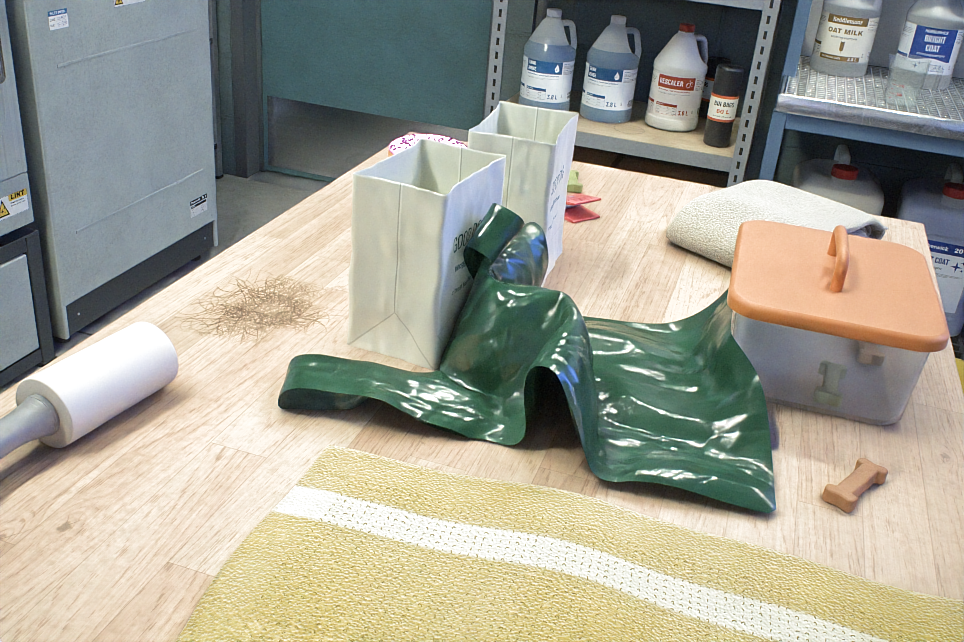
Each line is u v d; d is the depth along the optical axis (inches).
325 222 41.61
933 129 89.94
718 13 114.17
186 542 23.01
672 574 23.22
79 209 92.17
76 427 25.24
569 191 47.67
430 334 30.76
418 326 30.95
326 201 43.85
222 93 139.39
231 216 130.18
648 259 40.97
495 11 103.80
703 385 31.30
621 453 27.66
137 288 104.50
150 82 98.35
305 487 24.93
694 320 34.46
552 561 23.28
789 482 27.29
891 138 91.69
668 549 23.97
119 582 21.66
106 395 25.98
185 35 102.29
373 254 30.56
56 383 25.08
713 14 114.39
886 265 33.10
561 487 26.19
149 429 26.97
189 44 103.30
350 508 24.37
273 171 147.01
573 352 26.72
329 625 20.85
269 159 145.97
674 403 30.25
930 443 29.78
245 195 137.58
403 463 26.21
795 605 22.62
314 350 31.69
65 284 92.54
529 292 29.59
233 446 26.59
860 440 29.59
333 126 140.36
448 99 133.25
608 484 26.49
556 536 24.11
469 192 30.53
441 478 25.76
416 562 22.85
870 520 26.04
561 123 38.61
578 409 25.93
